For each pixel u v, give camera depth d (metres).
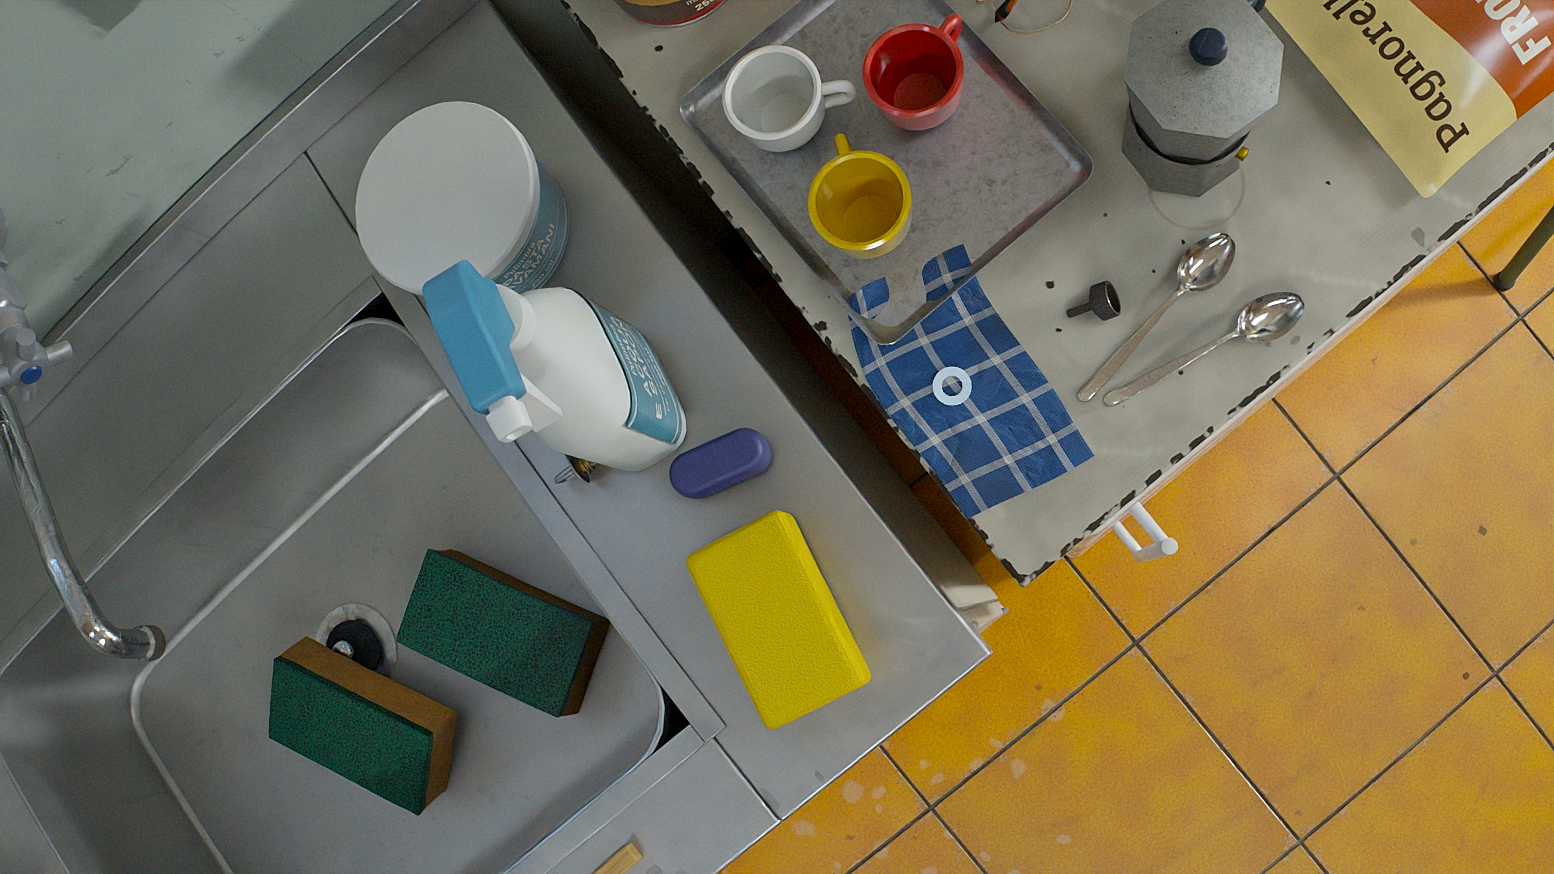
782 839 1.695
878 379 0.849
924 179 0.862
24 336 0.653
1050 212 0.862
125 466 0.857
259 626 1.014
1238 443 1.755
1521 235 1.789
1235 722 1.718
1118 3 0.878
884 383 0.848
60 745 0.901
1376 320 1.774
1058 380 0.851
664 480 0.862
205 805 0.997
